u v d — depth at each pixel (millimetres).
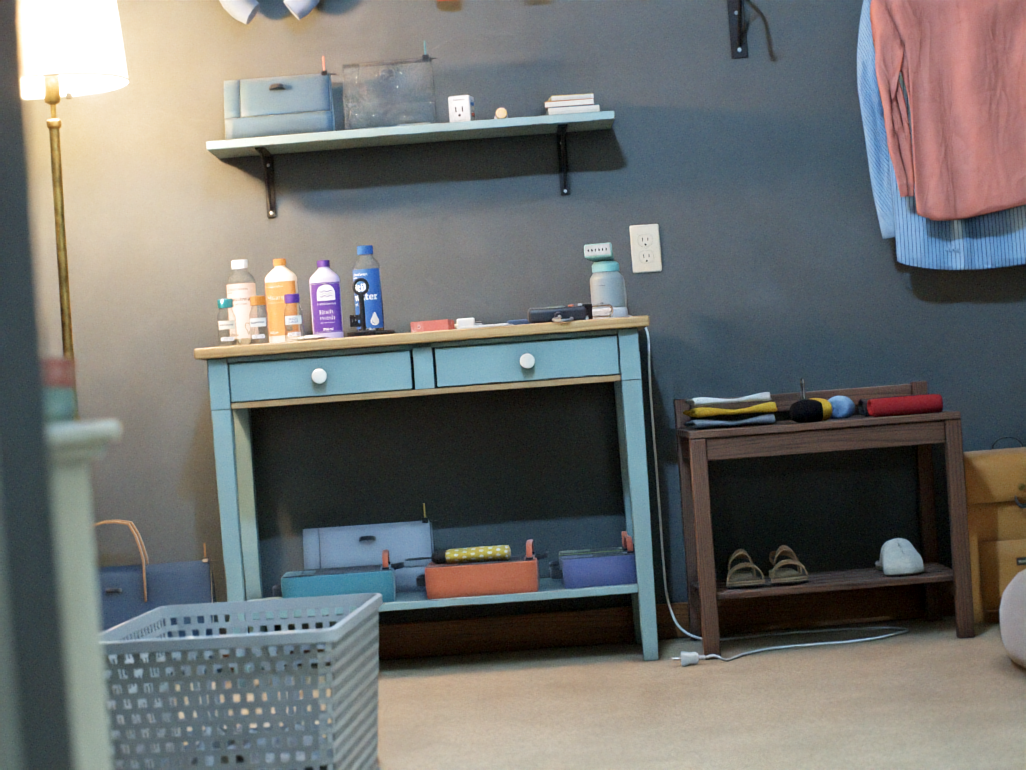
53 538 1077
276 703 3256
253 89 5300
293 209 5436
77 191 5436
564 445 5436
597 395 5436
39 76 4786
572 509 5435
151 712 3269
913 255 5299
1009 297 5438
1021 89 5234
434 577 5054
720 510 5436
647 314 5437
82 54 4822
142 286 5435
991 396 5437
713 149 5438
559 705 4433
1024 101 5233
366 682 3614
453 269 5437
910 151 5231
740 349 5437
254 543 5371
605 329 5021
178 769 3273
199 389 5435
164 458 5434
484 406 5436
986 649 4749
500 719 4301
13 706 965
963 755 3502
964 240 5304
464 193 5437
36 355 1070
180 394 5435
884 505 5436
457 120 5304
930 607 5350
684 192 5438
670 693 4484
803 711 4106
